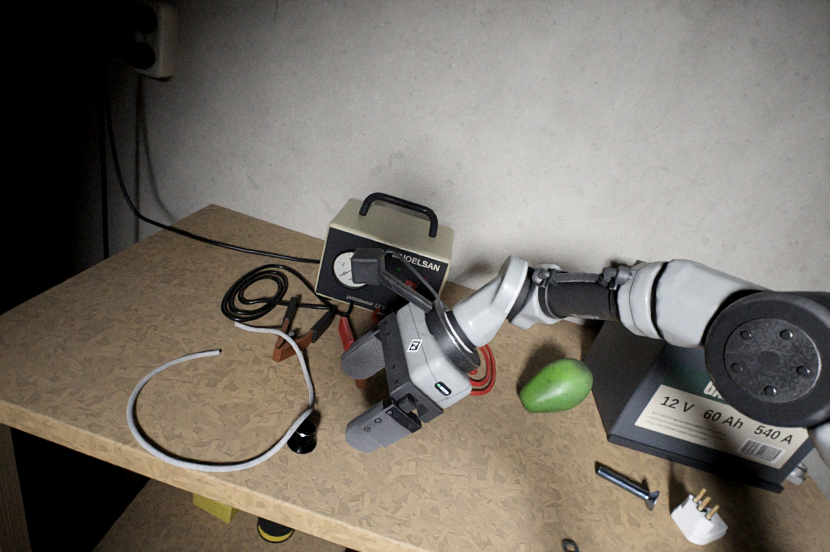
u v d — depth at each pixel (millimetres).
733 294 252
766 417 226
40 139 928
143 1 746
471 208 848
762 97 702
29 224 1019
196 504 980
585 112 752
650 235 816
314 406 531
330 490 443
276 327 637
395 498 455
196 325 594
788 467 604
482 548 433
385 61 769
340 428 513
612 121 751
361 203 767
